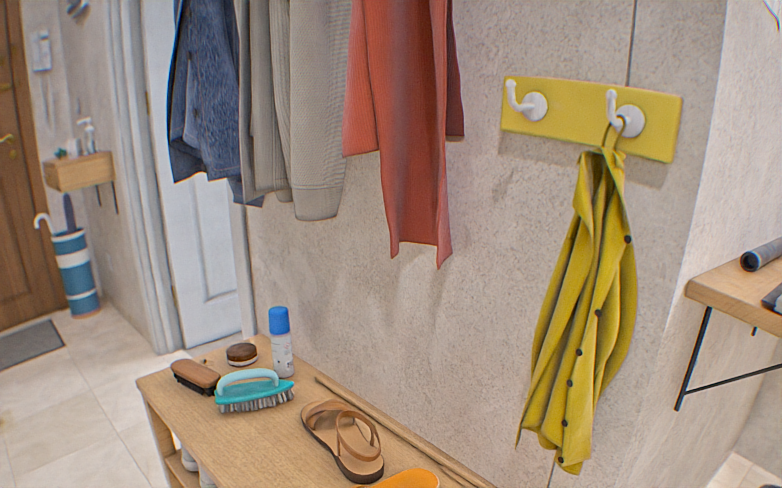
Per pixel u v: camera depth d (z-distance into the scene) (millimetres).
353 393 1074
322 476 868
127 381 2015
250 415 1007
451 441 906
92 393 1944
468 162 639
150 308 2052
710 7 335
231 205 1148
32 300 2532
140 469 1579
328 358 1109
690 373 667
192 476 1174
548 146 544
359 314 963
